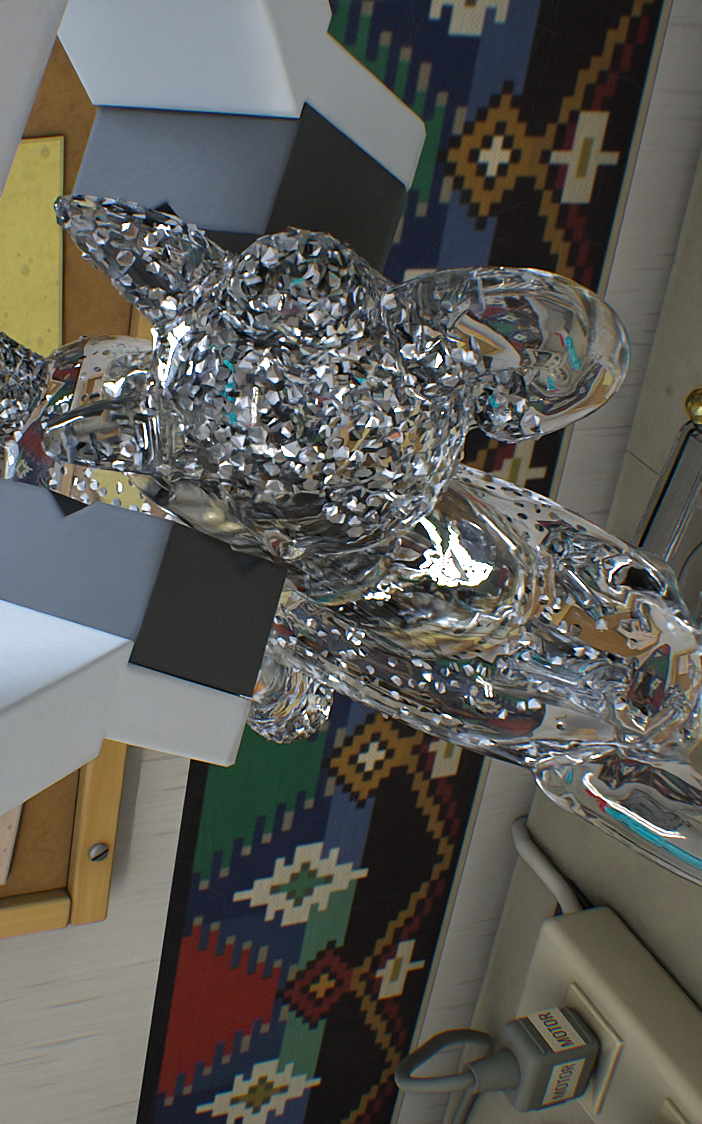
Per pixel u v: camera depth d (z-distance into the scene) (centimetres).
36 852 59.0
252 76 11.2
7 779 10.1
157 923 64.4
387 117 12.1
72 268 49.0
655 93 55.3
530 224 55.9
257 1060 70.5
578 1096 60.0
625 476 61.5
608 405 60.9
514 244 56.0
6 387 16.6
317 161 11.5
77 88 46.5
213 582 11.5
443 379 10.6
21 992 63.3
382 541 11.4
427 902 69.9
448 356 10.5
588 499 62.7
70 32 11.9
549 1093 59.0
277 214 11.3
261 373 10.4
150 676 11.1
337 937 68.8
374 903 68.7
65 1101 67.2
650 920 62.0
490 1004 72.5
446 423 11.0
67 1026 65.1
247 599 11.9
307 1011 70.3
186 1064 68.9
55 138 46.7
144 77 11.8
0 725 10.0
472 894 70.8
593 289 58.2
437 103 52.3
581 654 14.2
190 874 63.8
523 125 53.9
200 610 11.5
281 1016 69.8
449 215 54.5
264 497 10.9
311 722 21.7
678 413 58.6
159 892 63.6
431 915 70.4
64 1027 65.1
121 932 63.8
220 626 11.7
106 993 65.1
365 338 10.5
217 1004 67.9
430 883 69.4
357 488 10.8
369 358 10.5
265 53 11.0
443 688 14.5
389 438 10.7
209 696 11.7
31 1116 66.8
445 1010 73.9
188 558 11.3
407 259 54.6
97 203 10.4
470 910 71.3
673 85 55.5
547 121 54.2
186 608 11.3
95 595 11.3
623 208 57.0
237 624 11.8
